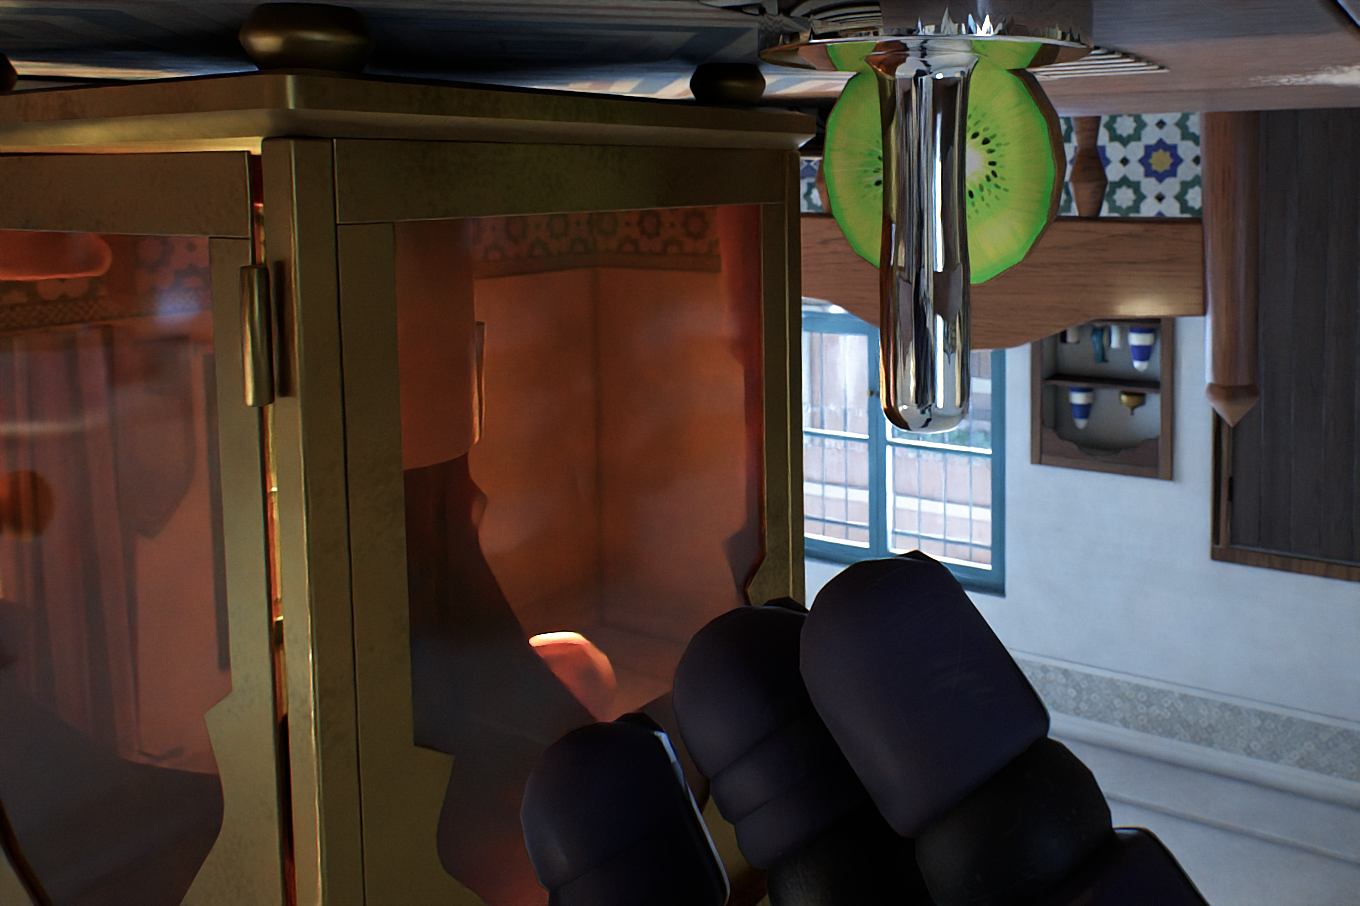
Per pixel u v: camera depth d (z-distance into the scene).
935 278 0.192
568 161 0.228
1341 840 3.682
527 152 0.218
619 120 0.234
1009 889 0.073
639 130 0.241
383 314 0.190
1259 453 3.950
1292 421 3.895
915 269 0.192
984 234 0.250
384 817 0.193
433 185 0.199
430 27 0.216
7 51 0.251
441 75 0.319
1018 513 4.408
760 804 0.088
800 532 0.310
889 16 0.169
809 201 4.776
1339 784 3.888
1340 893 3.450
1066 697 4.359
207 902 0.198
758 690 0.090
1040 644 4.400
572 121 0.222
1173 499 4.107
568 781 0.093
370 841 0.191
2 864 0.235
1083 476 4.268
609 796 0.093
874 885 0.085
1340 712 3.875
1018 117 0.241
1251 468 3.967
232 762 0.191
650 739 0.099
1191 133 3.986
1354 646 3.838
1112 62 0.307
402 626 0.195
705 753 0.091
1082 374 4.410
